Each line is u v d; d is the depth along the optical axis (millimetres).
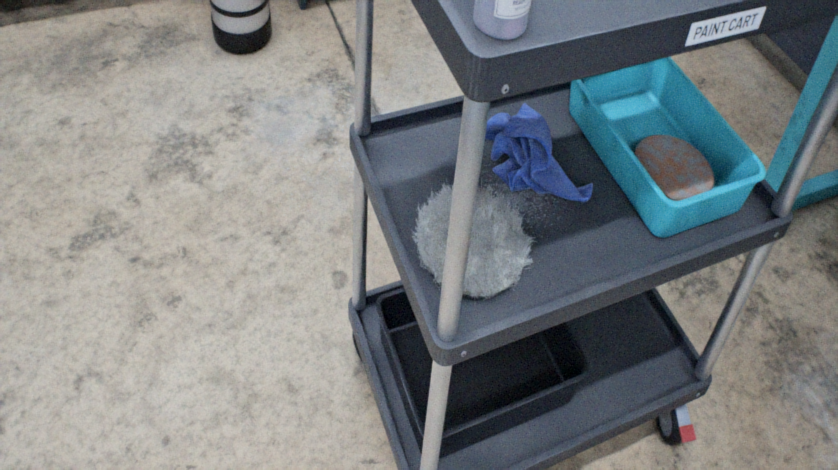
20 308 1494
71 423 1349
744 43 2381
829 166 2024
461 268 830
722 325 1261
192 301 1545
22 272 1550
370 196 1082
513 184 1105
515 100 1261
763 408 1509
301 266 1630
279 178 1797
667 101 1268
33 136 1808
